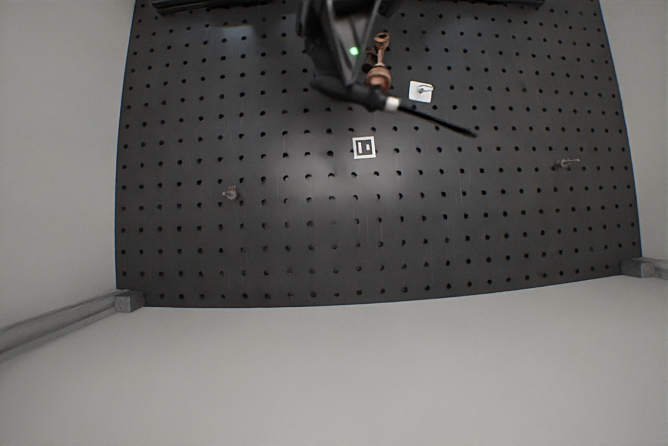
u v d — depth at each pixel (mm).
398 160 393
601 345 193
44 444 121
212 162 393
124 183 391
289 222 386
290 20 411
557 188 390
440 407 155
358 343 256
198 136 396
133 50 409
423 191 389
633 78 378
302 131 396
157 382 187
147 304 377
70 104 303
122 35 393
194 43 409
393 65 405
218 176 391
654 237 361
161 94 402
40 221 261
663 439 110
